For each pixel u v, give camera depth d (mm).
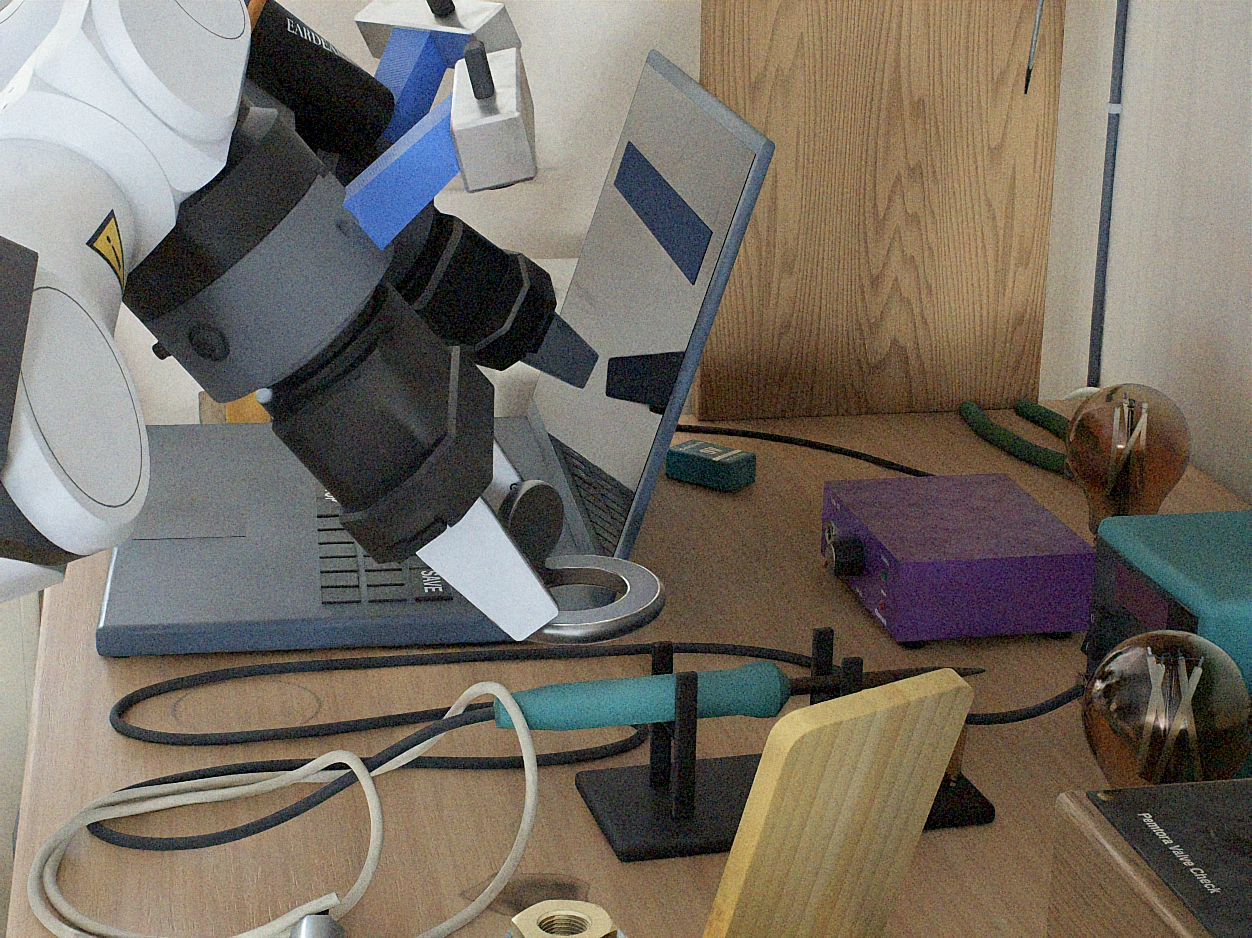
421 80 1118
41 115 731
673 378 1051
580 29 2124
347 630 1051
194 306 820
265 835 877
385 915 819
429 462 835
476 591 877
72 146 734
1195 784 763
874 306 1431
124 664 1038
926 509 1128
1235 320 1353
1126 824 733
